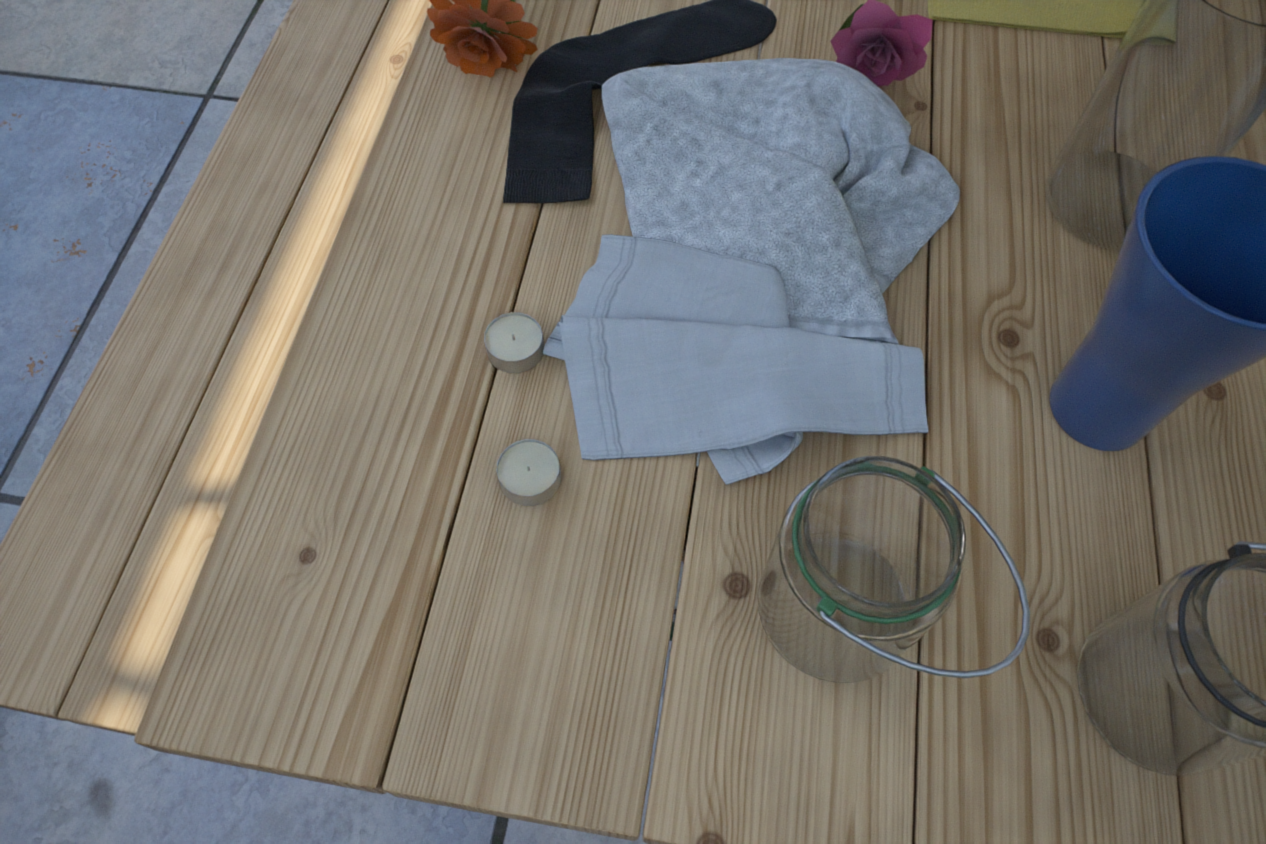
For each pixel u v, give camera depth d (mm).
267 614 536
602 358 604
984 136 717
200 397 938
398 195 685
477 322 632
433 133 714
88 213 1642
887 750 503
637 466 582
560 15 779
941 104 732
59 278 1575
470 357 619
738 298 617
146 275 1009
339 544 556
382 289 645
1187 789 494
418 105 729
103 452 907
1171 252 523
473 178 693
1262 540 561
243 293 998
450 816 1180
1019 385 611
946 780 495
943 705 514
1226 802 490
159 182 1681
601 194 686
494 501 570
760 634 532
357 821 1176
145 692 799
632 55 745
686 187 660
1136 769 498
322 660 524
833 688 518
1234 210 495
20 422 1444
